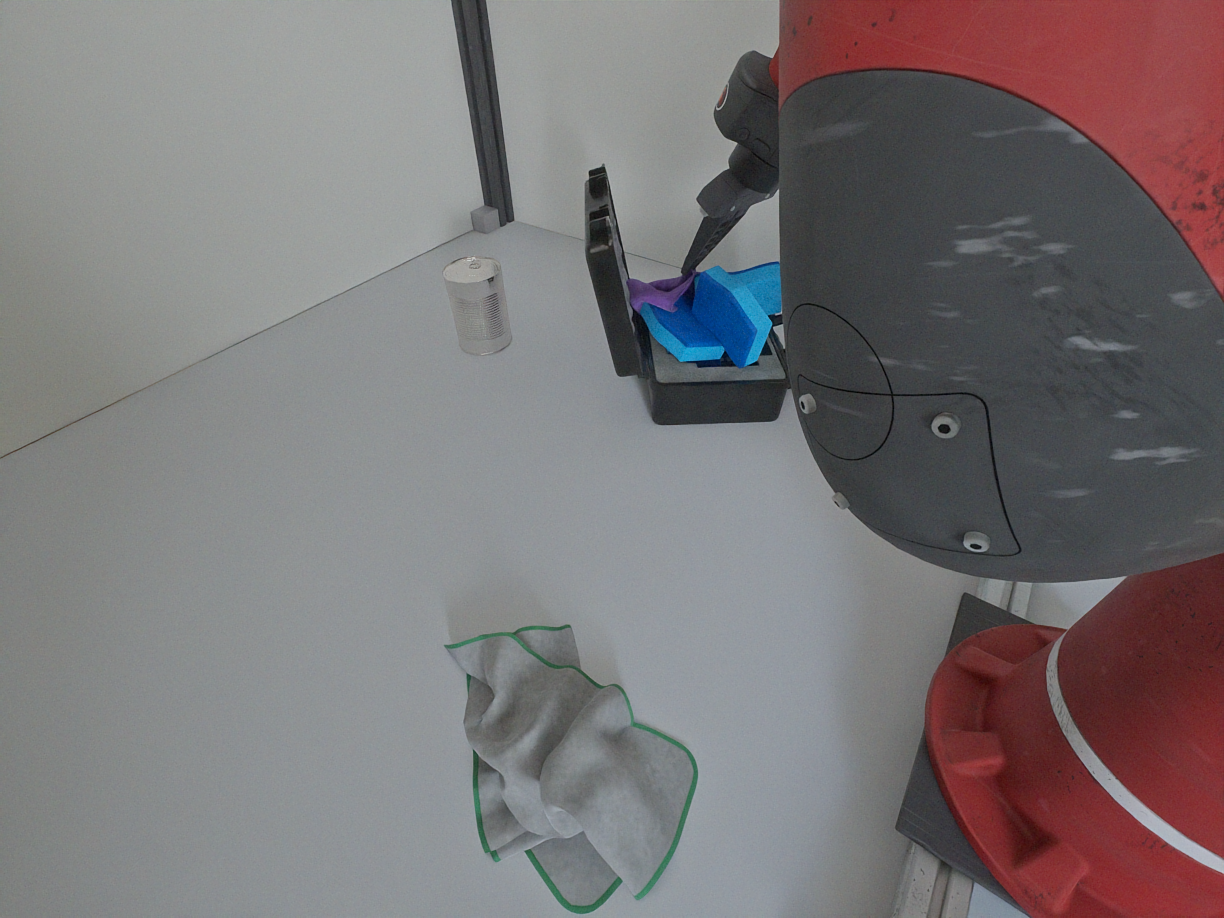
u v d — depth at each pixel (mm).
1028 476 119
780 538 547
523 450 644
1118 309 99
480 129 1001
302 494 601
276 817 385
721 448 640
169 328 740
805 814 381
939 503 135
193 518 580
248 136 729
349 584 519
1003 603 464
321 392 730
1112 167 92
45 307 633
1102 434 109
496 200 1068
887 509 150
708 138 809
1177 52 84
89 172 619
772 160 517
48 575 532
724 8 705
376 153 878
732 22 709
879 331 124
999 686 378
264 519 577
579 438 656
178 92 655
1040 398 110
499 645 440
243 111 714
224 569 533
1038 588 502
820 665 455
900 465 137
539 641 462
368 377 751
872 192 115
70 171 607
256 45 698
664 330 655
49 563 542
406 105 887
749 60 486
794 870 359
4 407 637
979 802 344
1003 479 122
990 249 104
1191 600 249
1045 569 138
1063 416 110
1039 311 104
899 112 105
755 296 676
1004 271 104
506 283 935
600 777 370
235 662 466
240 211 755
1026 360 109
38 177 589
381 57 827
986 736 357
